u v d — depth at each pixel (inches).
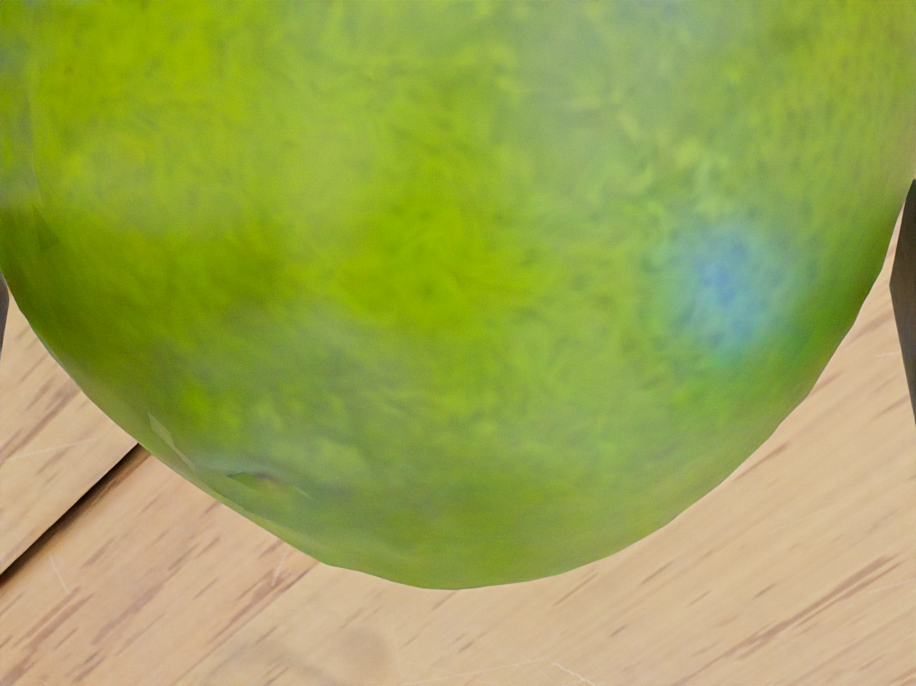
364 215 3.55
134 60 3.68
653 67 3.55
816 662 8.03
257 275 3.66
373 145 3.50
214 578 8.12
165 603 8.24
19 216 4.13
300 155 3.54
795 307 3.94
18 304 4.39
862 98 3.91
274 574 8.06
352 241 3.58
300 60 3.51
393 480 3.99
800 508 7.51
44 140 3.89
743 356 3.91
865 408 7.17
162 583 8.17
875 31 3.93
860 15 3.89
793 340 4.02
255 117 3.56
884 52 3.97
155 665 8.49
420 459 3.90
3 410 7.66
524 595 7.98
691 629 7.99
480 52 3.47
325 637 8.27
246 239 3.63
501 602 8.02
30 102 3.93
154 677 8.54
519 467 3.90
